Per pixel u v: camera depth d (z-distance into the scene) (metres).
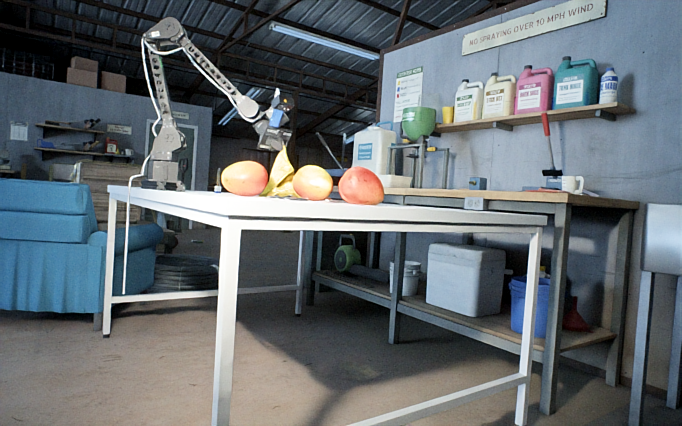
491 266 2.316
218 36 8.242
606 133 2.260
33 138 7.269
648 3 2.125
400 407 1.773
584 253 2.326
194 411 1.627
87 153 7.421
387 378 2.059
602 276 2.246
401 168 3.522
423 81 3.362
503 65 2.786
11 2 6.673
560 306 1.779
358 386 1.949
